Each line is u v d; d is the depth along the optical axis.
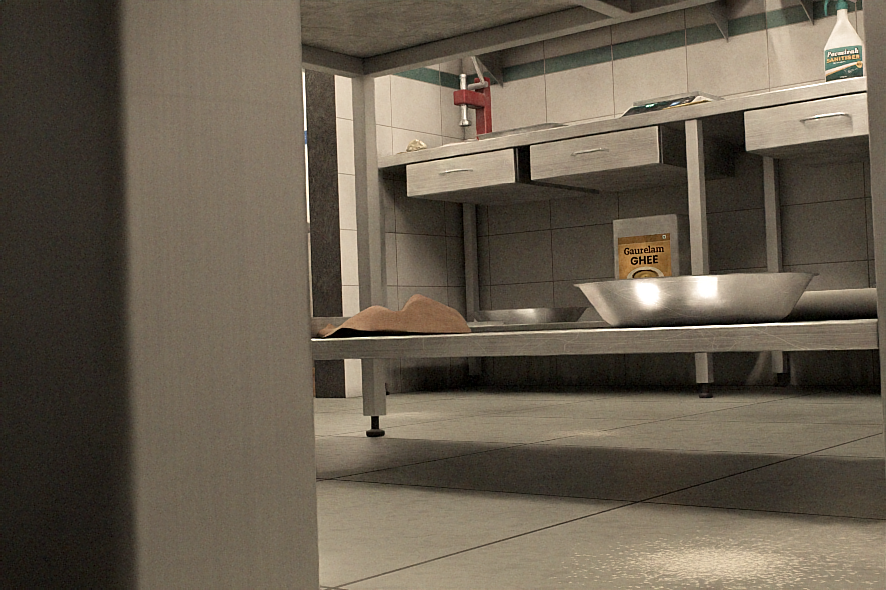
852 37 3.124
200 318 0.165
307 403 0.181
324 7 2.109
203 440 0.164
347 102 4.129
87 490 0.158
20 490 0.169
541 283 4.430
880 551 1.090
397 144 4.334
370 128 2.521
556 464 1.873
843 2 3.142
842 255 3.698
